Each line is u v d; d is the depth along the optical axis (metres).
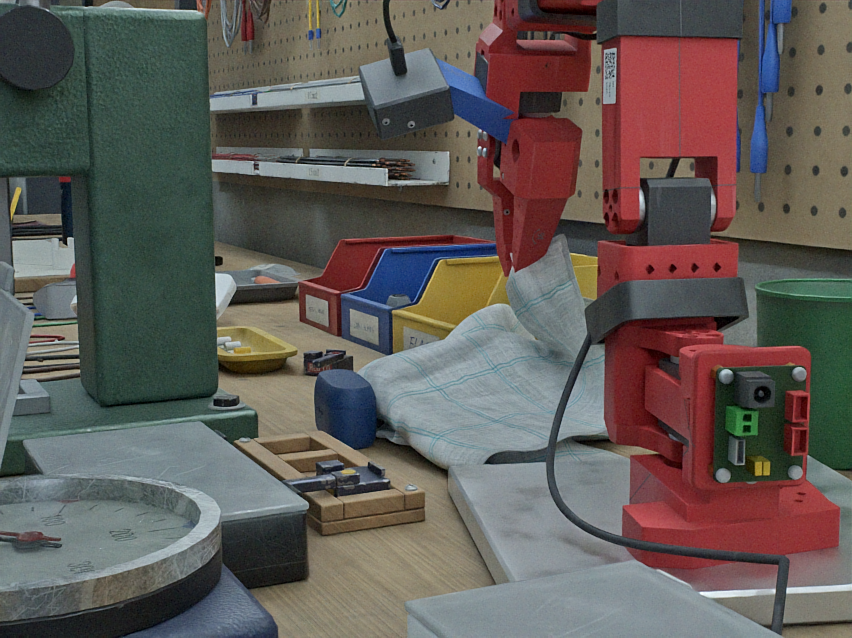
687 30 0.512
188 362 0.706
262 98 1.545
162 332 0.697
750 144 0.841
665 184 0.517
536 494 0.548
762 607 0.432
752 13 0.830
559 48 0.683
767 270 0.852
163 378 0.701
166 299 0.696
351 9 1.450
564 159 0.682
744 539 0.460
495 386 0.722
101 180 0.672
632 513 0.470
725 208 0.525
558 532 0.496
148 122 0.678
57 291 1.174
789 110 0.804
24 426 0.649
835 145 0.770
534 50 0.675
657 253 0.515
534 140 0.673
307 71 1.595
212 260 0.706
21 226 2.330
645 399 0.524
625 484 0.563
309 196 1.657
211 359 0.712
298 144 1.645
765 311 0.651
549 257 0.721
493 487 0.559
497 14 0.676
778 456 0.447
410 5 1.305
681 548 0.446
